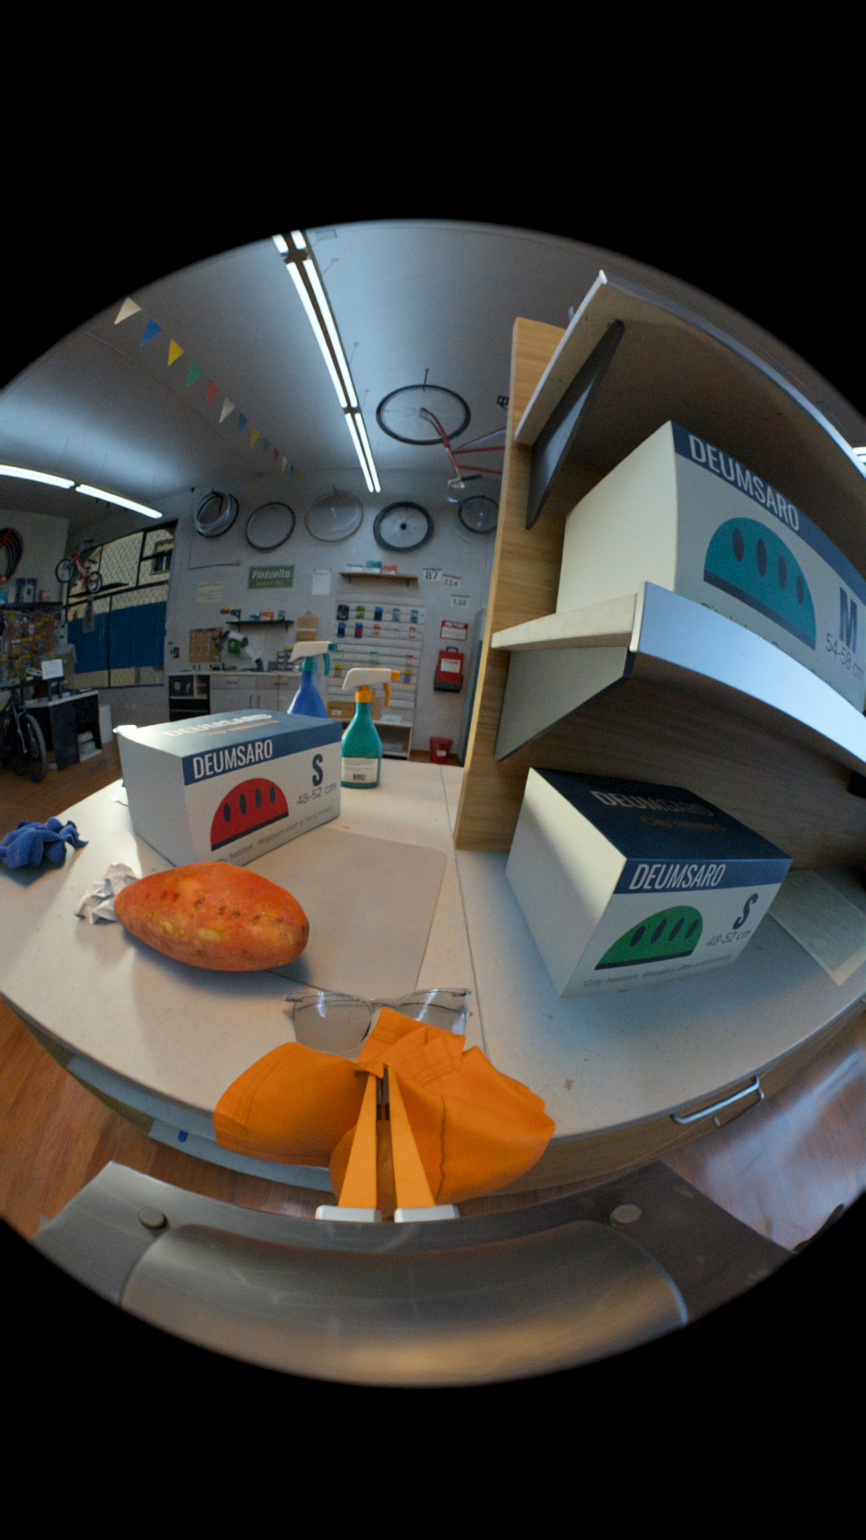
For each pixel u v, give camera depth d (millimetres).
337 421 1923
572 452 271
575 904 268
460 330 752
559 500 312
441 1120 139
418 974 286
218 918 215
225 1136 142
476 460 2560
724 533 124
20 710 2290
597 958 248
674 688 342
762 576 130
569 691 226
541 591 363
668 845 235
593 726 426
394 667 3893
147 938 222
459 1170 127
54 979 177
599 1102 172
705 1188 372
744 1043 190
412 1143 84
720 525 122
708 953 269
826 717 115
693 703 408
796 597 129
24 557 1853
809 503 123
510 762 447
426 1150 134
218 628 3650
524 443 278
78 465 1271
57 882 281
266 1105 144
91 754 3111
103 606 3387
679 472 112
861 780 403
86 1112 452
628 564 190
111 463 1562
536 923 336
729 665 111
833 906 376
